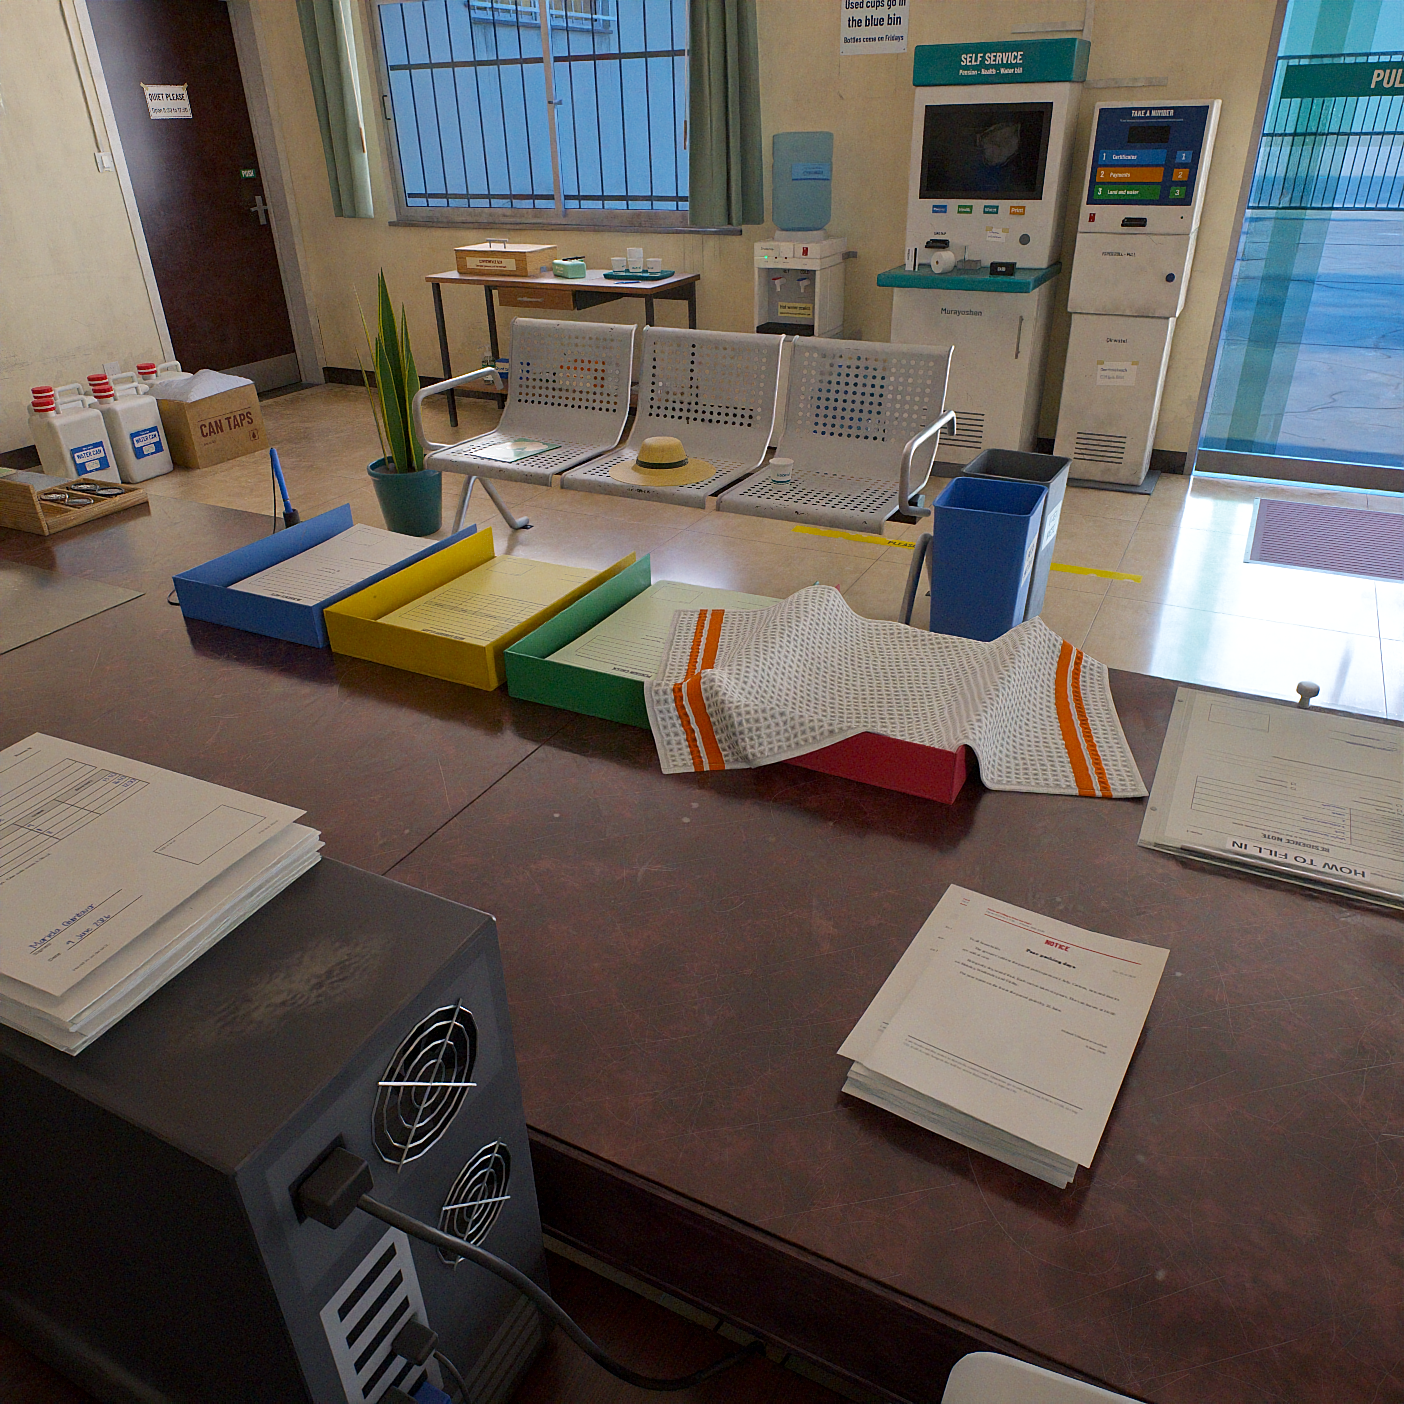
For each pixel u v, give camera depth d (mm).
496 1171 595
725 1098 722
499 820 1014
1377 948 835
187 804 575
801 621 1252
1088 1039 722
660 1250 693
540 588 1464
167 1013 472
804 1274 631
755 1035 770
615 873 939
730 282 5286
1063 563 3837
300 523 1604
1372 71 3871
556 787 1061
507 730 1162
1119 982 767
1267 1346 570
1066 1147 647
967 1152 680
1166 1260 614
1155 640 3272
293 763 1112
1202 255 4327
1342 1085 720
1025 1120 665
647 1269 710
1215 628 3337
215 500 4701
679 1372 672
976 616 2999
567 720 1179
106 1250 511
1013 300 4321
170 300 5876
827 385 3448
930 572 3427
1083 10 4151
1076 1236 628
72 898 507
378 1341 509
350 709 1212
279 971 494
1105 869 929
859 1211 646
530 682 1206
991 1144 673
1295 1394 549
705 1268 677
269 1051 451
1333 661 3124
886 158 4709
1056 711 1166
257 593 1461
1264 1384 553
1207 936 851
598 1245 726
